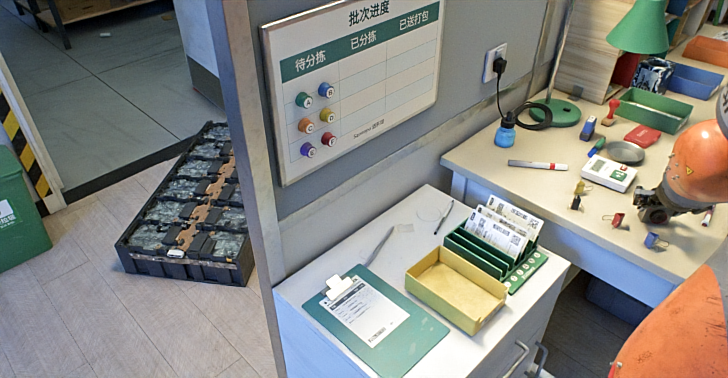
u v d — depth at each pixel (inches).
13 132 80.58
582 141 52.19
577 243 44.46
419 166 49.29
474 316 37.73
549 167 48.15
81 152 107.38
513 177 47.53
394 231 45.48
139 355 67.63
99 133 113.39
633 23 44.67
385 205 48.05
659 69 56.70
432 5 38.47
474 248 41.39
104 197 94.90
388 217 46.99
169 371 65.65
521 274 40.67
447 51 43.58
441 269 41.53
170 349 68.29
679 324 17.83
